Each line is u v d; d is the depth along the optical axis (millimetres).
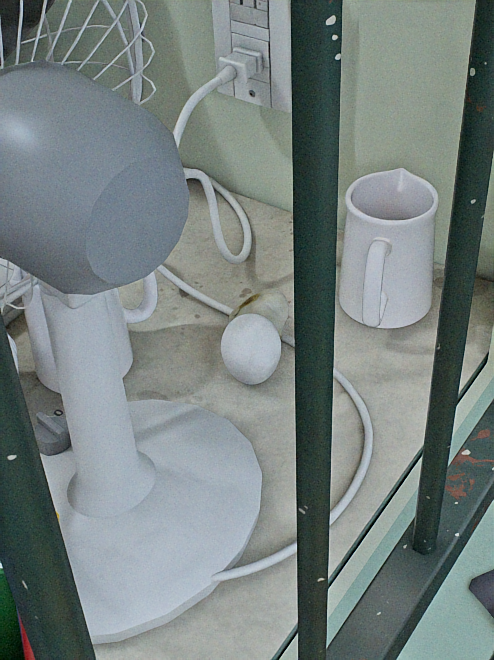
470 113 254
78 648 165
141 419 662
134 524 591
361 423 691
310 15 162
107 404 549
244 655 560
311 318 206
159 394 720
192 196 914
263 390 719
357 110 791
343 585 592
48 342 692
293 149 182
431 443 339
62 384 537
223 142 899
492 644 559
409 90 752
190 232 871
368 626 358
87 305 502
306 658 299
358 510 634
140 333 772
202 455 636
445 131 755
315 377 218
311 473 240
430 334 758
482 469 411
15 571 148
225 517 603
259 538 620
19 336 775
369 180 748
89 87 430
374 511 633
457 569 597
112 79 935
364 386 718
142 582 569
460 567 598
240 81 761
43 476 141
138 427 654
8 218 414
